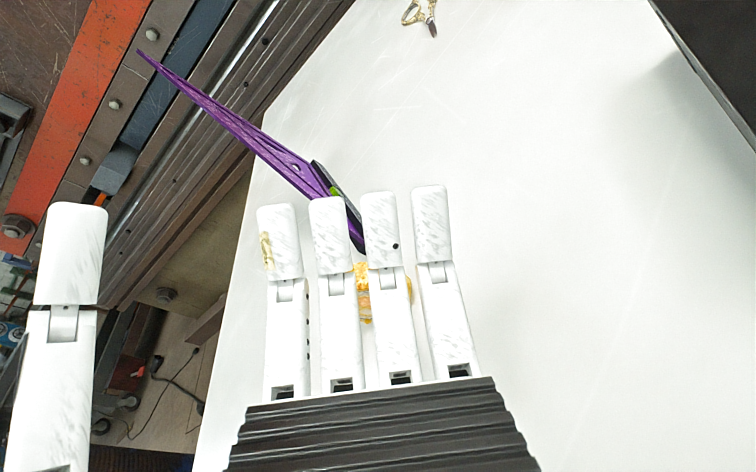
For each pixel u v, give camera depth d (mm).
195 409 2333
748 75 106
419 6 438
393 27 480
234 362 389
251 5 1091
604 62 216
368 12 585
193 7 1121
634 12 216
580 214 186
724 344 128
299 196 459
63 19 1085
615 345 151
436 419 99
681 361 134
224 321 458
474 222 234
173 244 1631
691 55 129
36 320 101
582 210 186
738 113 106
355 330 136
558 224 192
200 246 1757
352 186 372
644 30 206
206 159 1339
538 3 285
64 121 1300
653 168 170
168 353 3209
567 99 224
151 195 1515
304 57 1124
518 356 177
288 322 138
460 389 107
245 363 371
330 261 144
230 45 1165
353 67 523
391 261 145
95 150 1396
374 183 343
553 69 243
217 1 1116
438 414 100
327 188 374
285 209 141
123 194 1530
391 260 145
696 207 151
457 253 233
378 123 391
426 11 428
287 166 336
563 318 170
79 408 94
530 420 161
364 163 375
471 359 128
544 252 191
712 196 149
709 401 124
